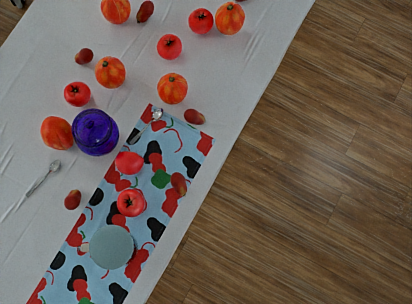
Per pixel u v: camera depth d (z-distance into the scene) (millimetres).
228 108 1138
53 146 1055
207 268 1799
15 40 1177
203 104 1140
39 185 1096
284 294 1778
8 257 1060
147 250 1063
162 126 1127
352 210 1848
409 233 1829
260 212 1847
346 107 1942
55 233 1072
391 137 1914
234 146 1906
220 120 1131
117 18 1121
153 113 1127
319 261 1805
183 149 1115
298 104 1945
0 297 1041
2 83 1152
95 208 1084
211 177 1100
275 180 1875
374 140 1911
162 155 1111
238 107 1138
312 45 2003
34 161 1109
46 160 1110
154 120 1125
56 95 1145
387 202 1855
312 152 1900
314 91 1958
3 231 1073
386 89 1960
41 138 1121
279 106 1943
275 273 1795
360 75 1973
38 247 1065
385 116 1934
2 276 1051
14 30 1181
